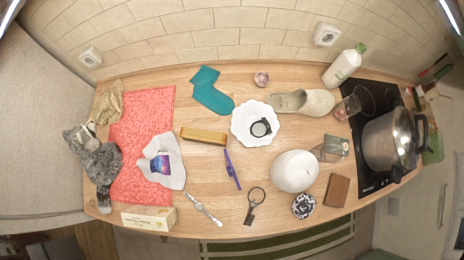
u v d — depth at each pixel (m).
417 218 0.474
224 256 1.061
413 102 0.517
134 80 0.549
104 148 0.376
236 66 0.555
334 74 0.456
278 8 0.325
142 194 0.417
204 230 0.390
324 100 0.448
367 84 0.533
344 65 0.394
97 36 0.320
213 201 0.419
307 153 0.356
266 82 0.497
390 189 0.390
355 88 0.524
